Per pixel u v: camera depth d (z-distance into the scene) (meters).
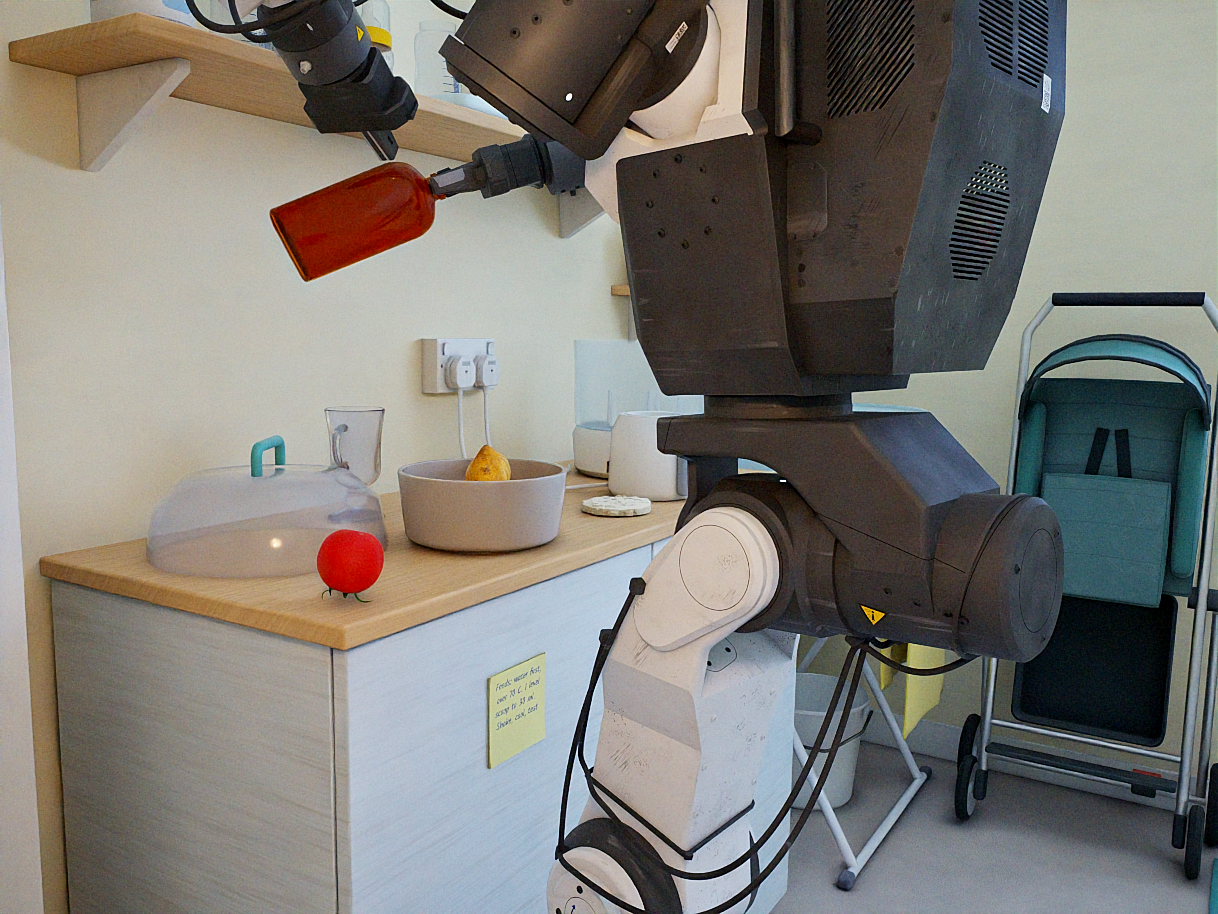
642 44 0.655
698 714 0.819
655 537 1.335
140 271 1.209
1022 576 0.673
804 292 0.685
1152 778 2.154
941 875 2.121
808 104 0.671
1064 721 2.370
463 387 1.642
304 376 1.434
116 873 1.115
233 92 1.192
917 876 2.116
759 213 0.681
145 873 1.086
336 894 0.934
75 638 1.110
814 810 2.398
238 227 1.321
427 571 1.071
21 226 1.088
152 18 0.960
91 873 1.142
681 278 0.738
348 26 0.985
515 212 1.812
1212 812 2.194
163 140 1.221
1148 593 2.158
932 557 0.686
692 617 0.785
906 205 0.632
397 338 1.585
